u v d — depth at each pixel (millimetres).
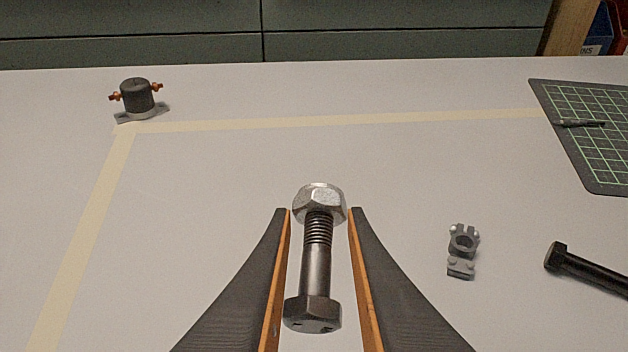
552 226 499
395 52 911
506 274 445
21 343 374
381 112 676
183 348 75
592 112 688
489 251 468
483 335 393
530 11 887
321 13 843
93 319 395
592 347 385
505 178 562
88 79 733
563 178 565
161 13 809
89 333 384
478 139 627
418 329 80
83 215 493
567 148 611
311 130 634
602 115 682
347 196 529
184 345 76
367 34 880
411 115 671
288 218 141
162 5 800
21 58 830
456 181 555
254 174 556
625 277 420
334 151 597
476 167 578
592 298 425
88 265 440
